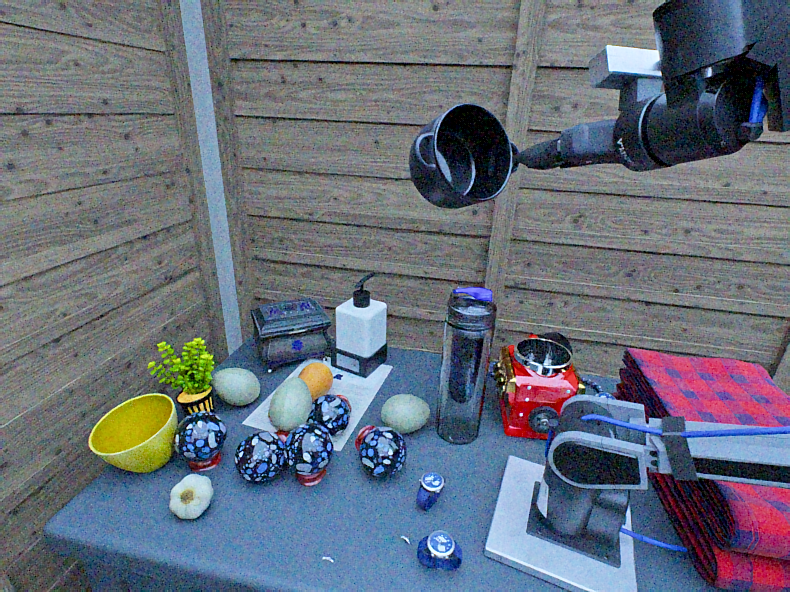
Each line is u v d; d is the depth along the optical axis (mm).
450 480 576
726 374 668
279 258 1001
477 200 520
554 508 476
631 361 676
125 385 789
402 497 547
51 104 597
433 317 978
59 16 593
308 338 791
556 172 811
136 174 756
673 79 323
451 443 640
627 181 789
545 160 464
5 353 575
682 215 795
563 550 474
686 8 288
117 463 521
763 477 367
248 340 894
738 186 759
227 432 642
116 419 577
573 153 395
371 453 547
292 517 514
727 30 282
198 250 943
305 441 531
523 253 884
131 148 742
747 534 407
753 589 434
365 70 811
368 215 916
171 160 835
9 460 598
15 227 571
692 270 830
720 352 876
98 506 518
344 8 776
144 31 741
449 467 597
